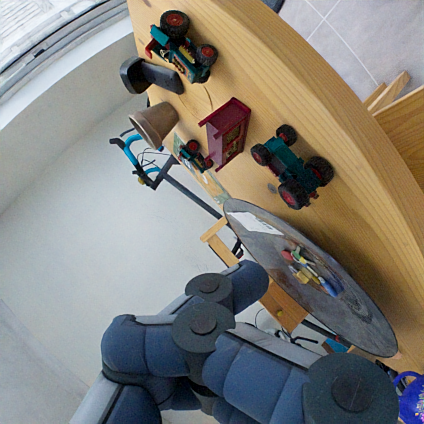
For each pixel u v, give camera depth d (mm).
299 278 503
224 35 204
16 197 1170
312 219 352
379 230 229
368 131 221
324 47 705
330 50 695
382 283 292
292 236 321
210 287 64
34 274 1191
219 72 263
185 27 216
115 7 745
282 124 248
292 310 705
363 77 672
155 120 467
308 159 255
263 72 207
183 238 1381
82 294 1251
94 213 1280
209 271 1408
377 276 293
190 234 1390
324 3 565
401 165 226
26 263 1182
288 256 471
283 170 248
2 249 1148
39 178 1211
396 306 294
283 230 335
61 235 1236
